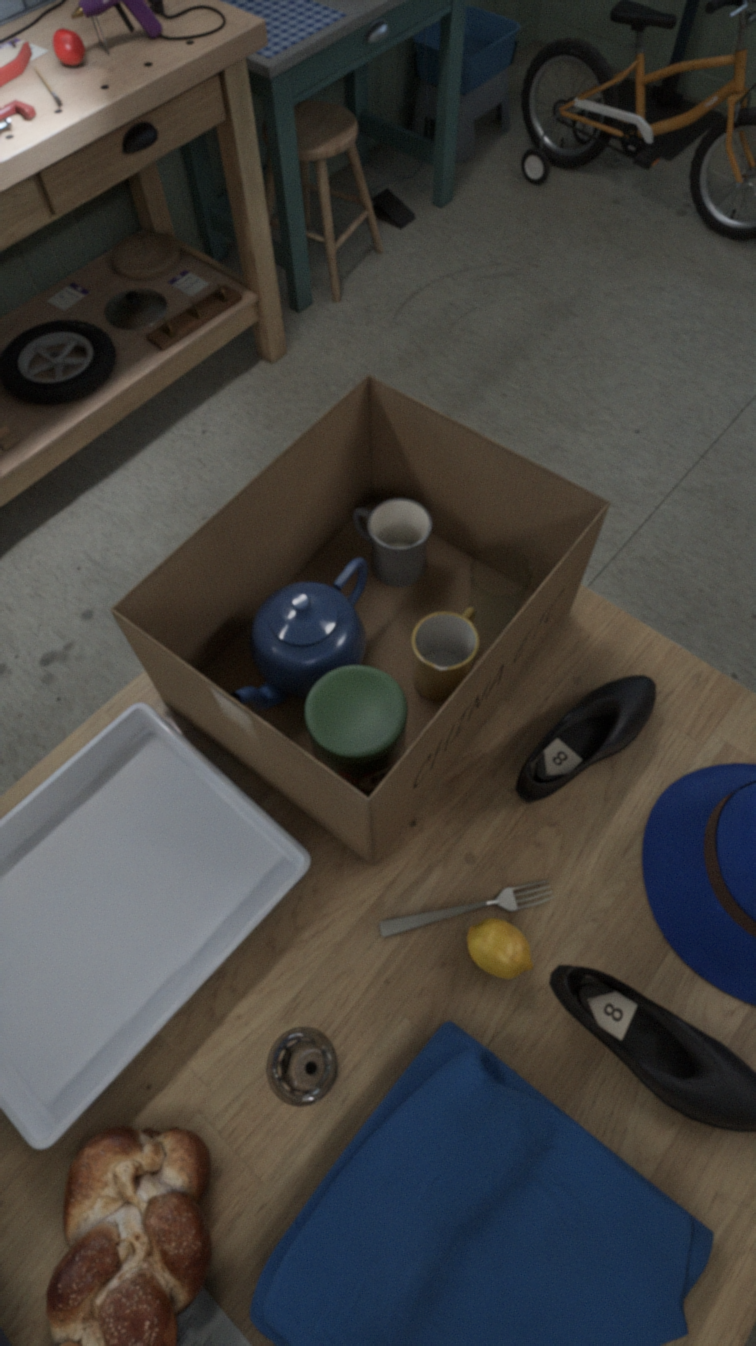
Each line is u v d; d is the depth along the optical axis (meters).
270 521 0.923
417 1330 0.646
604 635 1.003
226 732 0.840
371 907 0.844
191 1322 0.677
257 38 1.748
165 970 0.813
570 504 0.862
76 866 0.867
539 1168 0.699
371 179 2.993
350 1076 0.766
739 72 2.409
